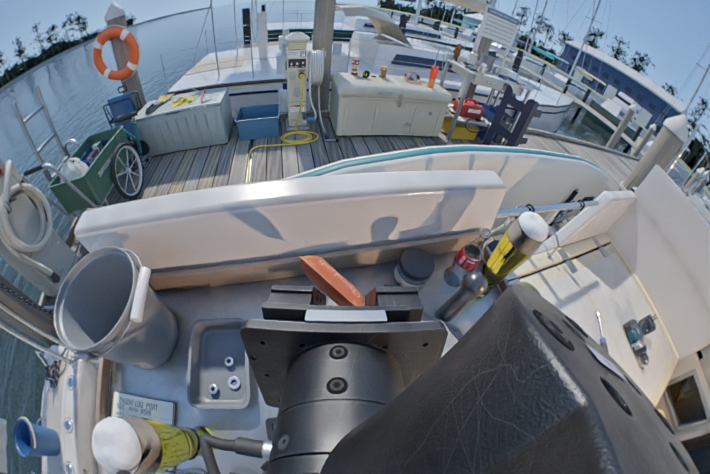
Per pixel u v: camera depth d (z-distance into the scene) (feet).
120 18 4.191
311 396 0.279
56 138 3.699
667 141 3.067
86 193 3.784
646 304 2.661
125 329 0.807
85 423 2.006
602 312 2.528
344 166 3.367
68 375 2.237
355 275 1.839
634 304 2.648
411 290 0.476
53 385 1.947
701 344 1.538
